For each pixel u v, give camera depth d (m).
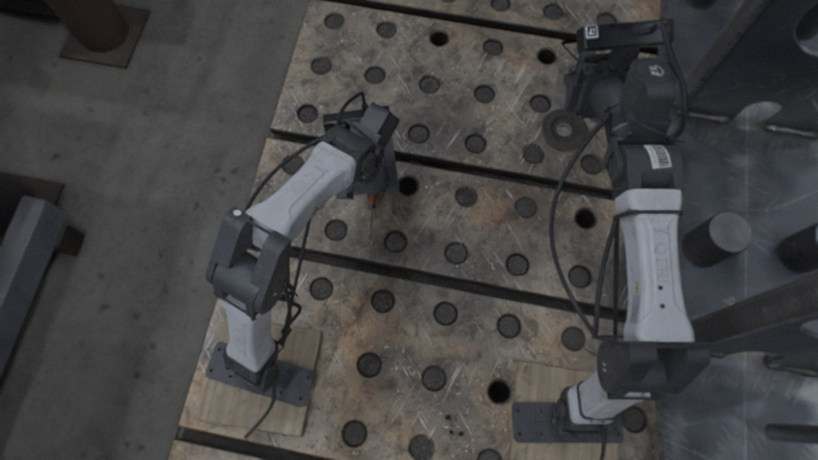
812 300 0.680
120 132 2.160
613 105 0.766
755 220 1.169
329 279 1.158
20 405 1.845
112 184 2.092
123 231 2.033
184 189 2.084
